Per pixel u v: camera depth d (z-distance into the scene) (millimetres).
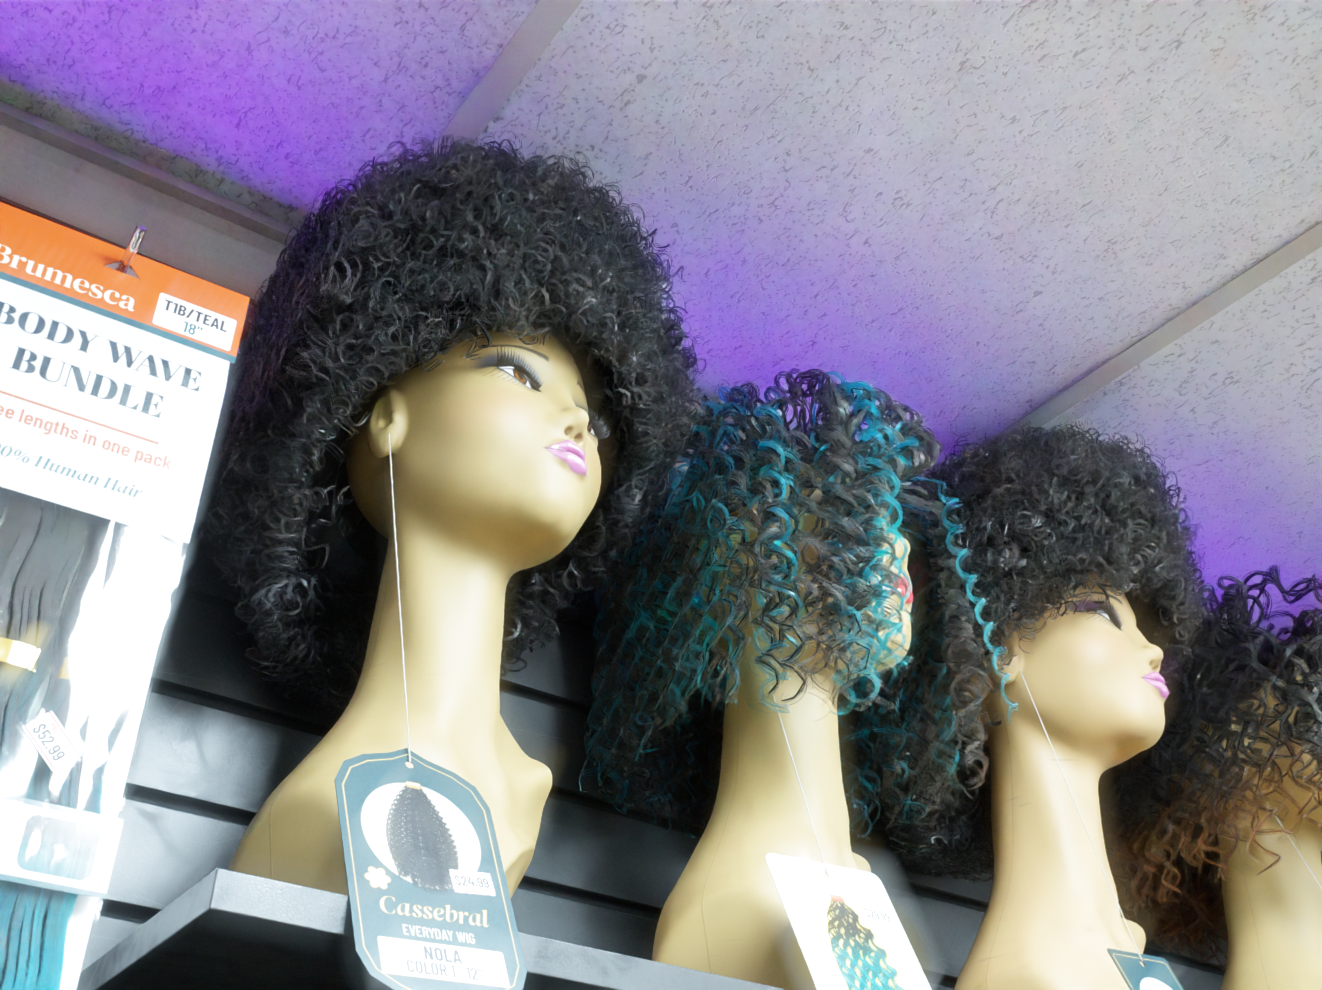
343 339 919
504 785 890
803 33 1009
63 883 681
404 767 770
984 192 1132
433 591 930
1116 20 994
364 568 1071
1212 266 1195
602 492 1104
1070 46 1013
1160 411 1368
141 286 863
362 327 923
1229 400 1352
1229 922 1352
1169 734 1375
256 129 1100
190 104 1081
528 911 1075
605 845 1140
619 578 1146
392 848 720
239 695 1023
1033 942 1097
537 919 1076
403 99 1071
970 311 1249
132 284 860
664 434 1043
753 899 935
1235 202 1134
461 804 772
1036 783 1198
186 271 1154
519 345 990
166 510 798
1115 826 1388
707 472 1091
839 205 1147
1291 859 1335
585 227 1013
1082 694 1193
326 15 1010
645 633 1085
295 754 1027
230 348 877
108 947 899
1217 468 1443
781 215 1158
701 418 1156
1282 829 1244
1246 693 1313
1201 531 1539
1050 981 1062
